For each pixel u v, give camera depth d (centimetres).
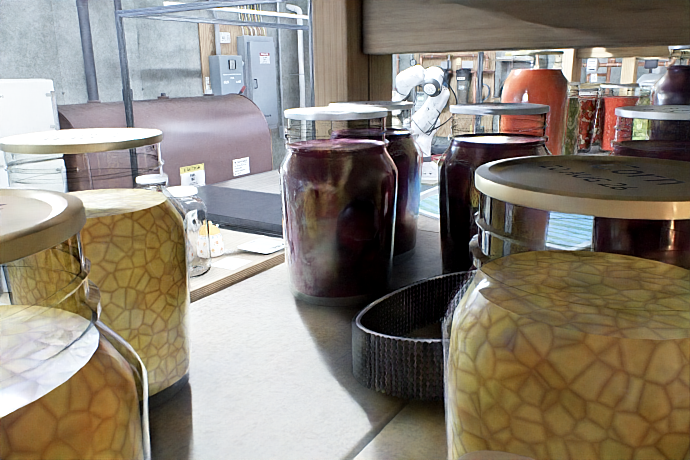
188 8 278.5
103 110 340.5
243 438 26.0
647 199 12.4
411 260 49.5
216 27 465.1
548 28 46.5
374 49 55.0
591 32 45.0
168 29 436.1
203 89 470.3
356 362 29.8
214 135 392.5
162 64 435.5
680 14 41.7
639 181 15.1
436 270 47.0
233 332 36.5
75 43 377.0
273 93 521.7
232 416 27.6
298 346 34.5
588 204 12.7
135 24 412.1
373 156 38.1
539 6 46.5
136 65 417.0
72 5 372.1
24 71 352.4
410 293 35.1
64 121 320.5
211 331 36.7
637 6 43.0
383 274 40.2
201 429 26.7
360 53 55.7
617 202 12.5
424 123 364.2
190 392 29.8
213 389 30.0
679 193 13.3
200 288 196.6
